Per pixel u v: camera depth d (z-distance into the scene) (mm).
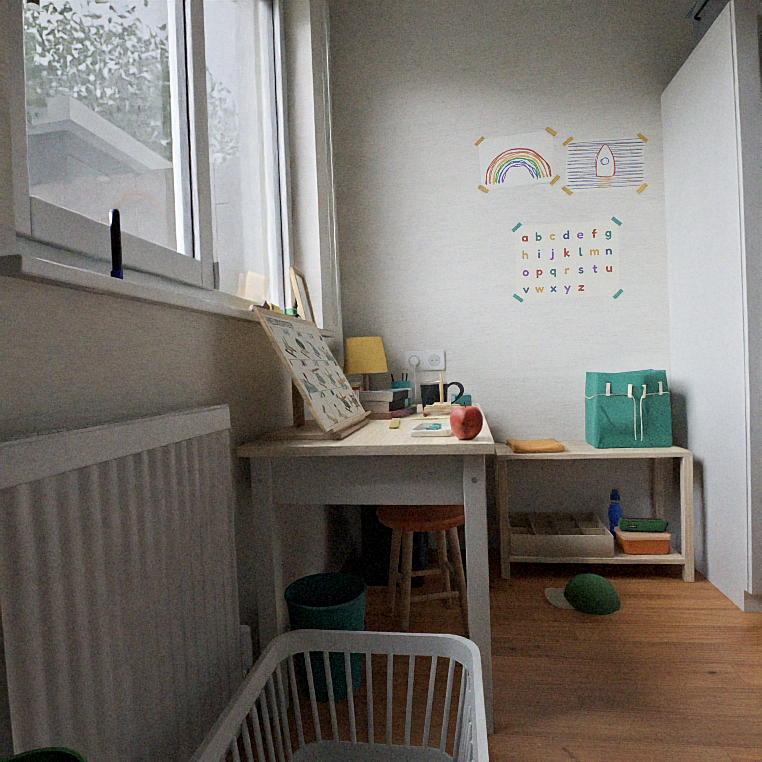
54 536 536
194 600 813
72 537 561
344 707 1134
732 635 1345
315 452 1048
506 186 2028
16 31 673
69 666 553
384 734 1043
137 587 667
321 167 1920
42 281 598
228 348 1106
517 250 2028
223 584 901
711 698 1099
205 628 834
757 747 950
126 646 647
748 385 1410
